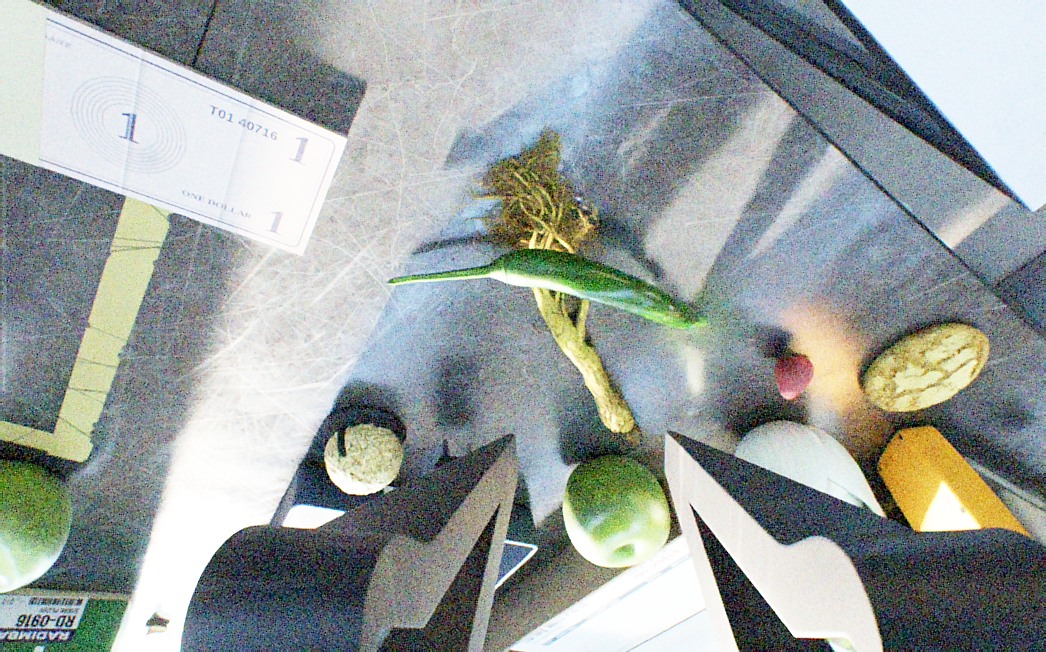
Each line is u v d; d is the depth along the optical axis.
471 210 0.284
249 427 0.370
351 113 0.246
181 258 0.283
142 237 0.273
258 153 0.249
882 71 0.681
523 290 0.321
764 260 0.326
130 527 0.429
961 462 0.420
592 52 0.240
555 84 0.247
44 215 0.261
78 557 0.447
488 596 0.107
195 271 0.289
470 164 0.267
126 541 0.440
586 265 0.277
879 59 0.466
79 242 0.271
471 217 0.286
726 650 0.095
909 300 0.361
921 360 0.382
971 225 1.631
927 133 0.605
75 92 0.225
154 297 0.296
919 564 0.056
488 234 0.294
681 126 0.267
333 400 0.362
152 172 0.249
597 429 0.413
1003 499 0.444
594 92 0.252
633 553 0.409
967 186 1.539
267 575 0.062
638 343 0.359
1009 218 1.629
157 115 0.234
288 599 0.060
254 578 0.062
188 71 0.224
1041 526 0.432
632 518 0.387
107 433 0.359
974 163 0.549
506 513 0.121
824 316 0.362
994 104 0.456
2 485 0.338
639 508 0.390
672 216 0.299
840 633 0.059
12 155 0.238
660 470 0.458
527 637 0.526
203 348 0.323
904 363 0.382
